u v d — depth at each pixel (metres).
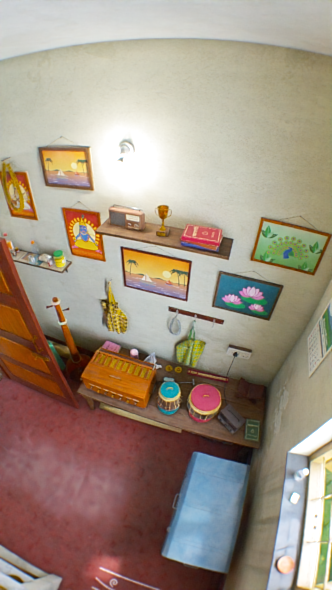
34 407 2.690
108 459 2.353
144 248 1.902
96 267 2.181
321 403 1.267
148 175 1.533
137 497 2.107
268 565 1.057
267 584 0.942
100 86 1.250
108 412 2.709
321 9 0.355
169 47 1.037
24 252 2.320
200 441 2.505
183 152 1.381
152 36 0.971
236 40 0.932
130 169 1.540
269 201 1.405
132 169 1.537
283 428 1.720
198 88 1.137
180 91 1.170
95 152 1.528
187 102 1.198
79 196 1.777
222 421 2.192
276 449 1.708
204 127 1.258
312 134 1.105
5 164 1.709
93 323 2.731
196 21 0.644
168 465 2.331
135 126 1.357
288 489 1.302
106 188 1.675
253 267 1.718
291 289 1.726
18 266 2.530
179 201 1.585
